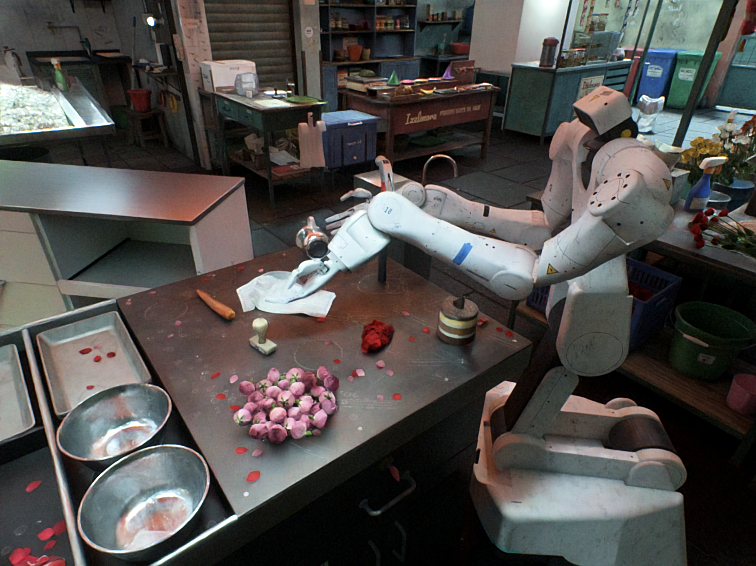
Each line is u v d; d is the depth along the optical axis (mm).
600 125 915
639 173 806
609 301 1070
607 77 6653
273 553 822
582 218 869
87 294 1783
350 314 1163
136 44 5494
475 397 1014
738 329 2008
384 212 986
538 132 5910
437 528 1226
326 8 6075
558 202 1275
